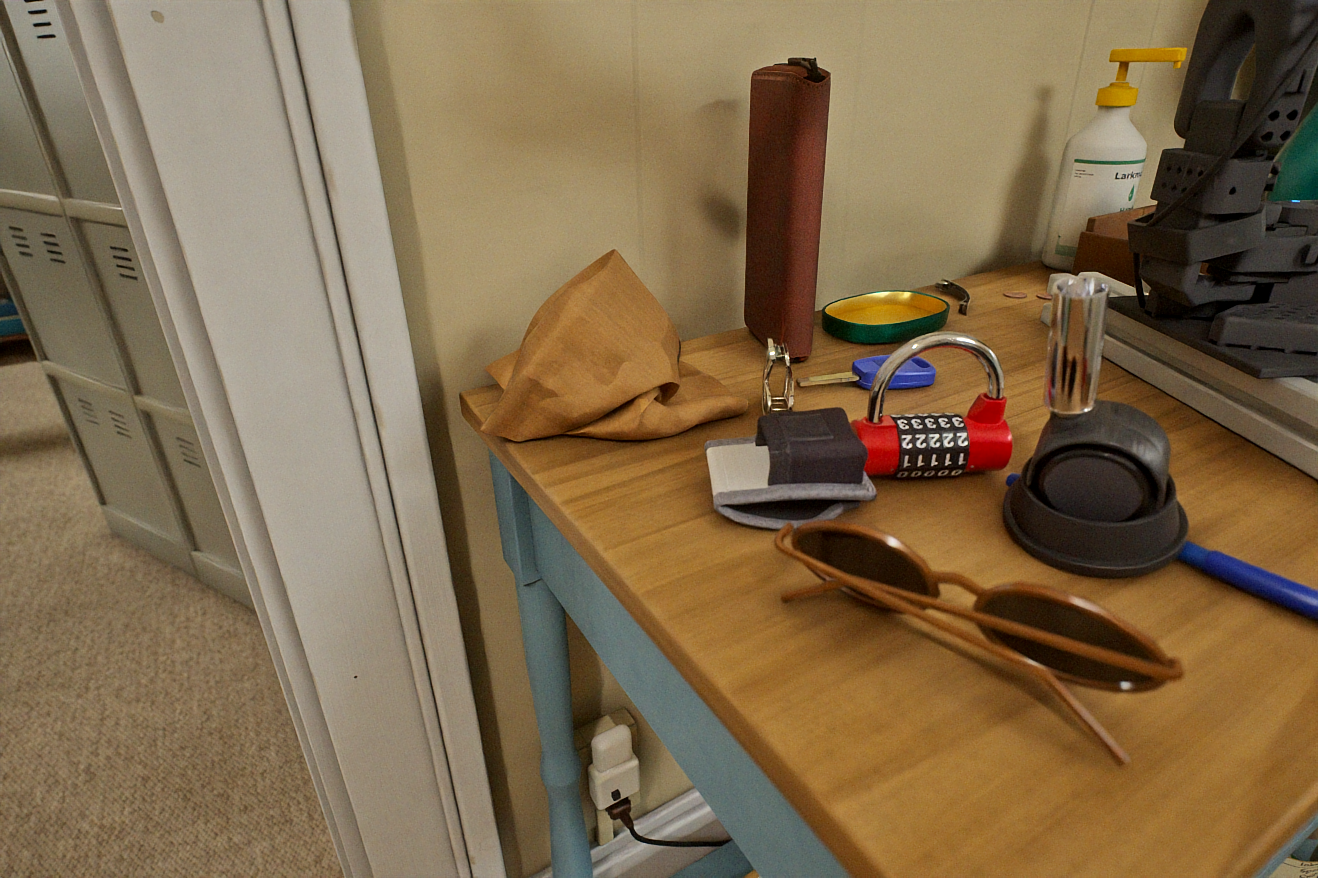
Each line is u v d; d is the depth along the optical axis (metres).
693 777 0.381
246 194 0.419
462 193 0.497
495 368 0.516
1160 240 0.436
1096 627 0.246
